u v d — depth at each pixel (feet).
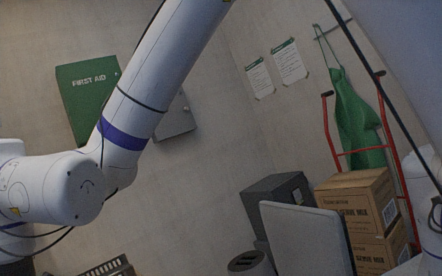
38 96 4.451
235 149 6.736
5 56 4.194
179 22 1.281
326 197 4.041
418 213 1.365
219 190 6.252
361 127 4.920
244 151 6.880
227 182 6.417
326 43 5.067
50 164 1.019
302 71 5.707
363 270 3.849
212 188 6.160
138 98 1.362
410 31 0.699
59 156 1.072
